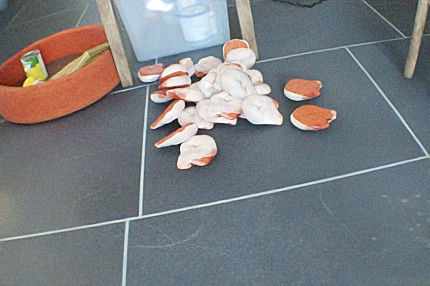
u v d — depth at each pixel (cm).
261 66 142.7
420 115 108.4
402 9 164.8
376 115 111.7
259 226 89.5
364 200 89.5
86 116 137.5
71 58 172.3
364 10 168.2
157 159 113.1
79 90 137.7
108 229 96.0
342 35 152.2
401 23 154.1
